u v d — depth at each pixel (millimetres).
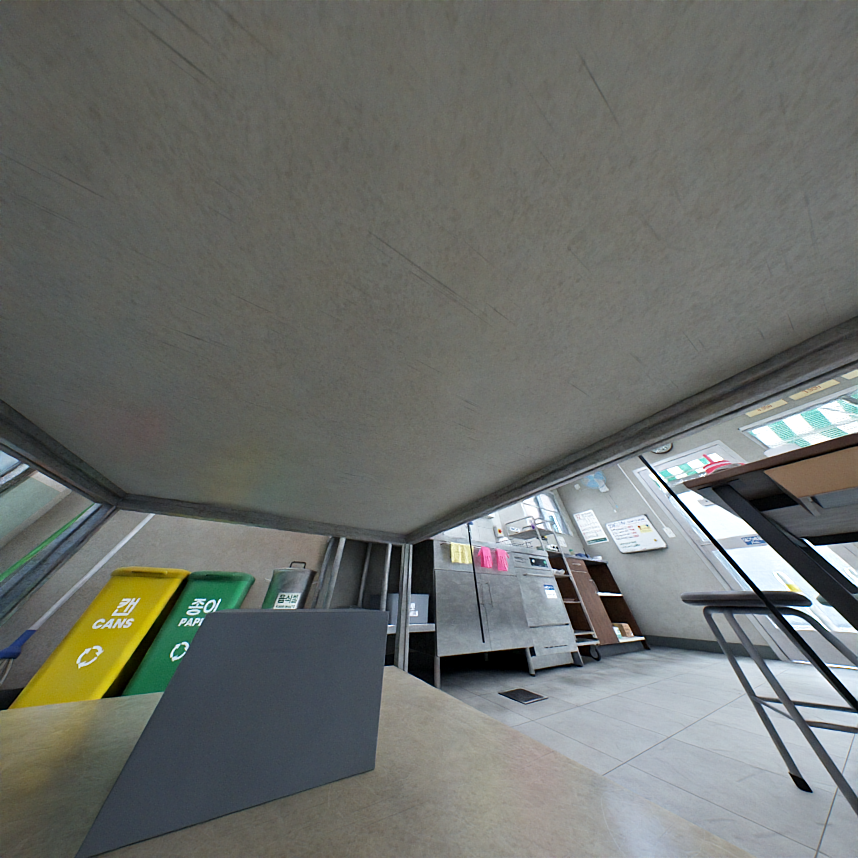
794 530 1058
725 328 274
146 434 461
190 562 1434
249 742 276
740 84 146
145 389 362
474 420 416
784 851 469
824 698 1256
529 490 572
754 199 187
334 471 585
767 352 299
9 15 130
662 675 1634
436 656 1334
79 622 887
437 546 1767
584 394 362
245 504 792
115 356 313
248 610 402
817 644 2015
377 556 2044
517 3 127
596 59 139
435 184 182
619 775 672
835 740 862
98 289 246
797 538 1106
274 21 131
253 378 342
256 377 341
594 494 4029
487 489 668
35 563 562
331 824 235
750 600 703
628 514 3506
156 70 144
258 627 336
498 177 178
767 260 219
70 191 187
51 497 1264
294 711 307
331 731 313
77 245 215
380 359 313
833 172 175
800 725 575
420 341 291
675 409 374
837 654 1933
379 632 407
